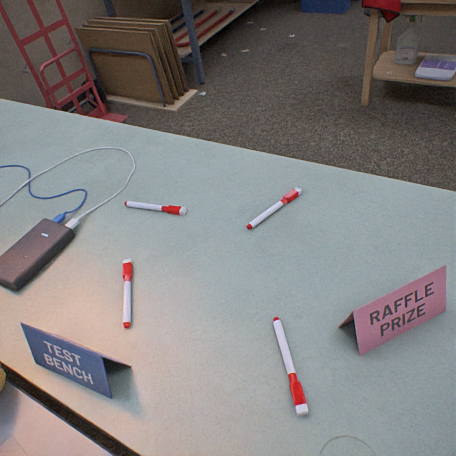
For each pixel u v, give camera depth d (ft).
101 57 8.453
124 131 3.253
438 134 6.603
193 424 1.563
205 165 2.766
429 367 1.591
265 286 1.978
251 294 1.956
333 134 7.020
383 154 6.434
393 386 1.559
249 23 11.498
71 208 2.634
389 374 1.593
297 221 2.262
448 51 8.606
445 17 9.886
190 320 1.899
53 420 1.651
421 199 2.249
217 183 2.606
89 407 1.669
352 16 10.781
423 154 6.295
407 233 2.090
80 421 4.072
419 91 7.627
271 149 6.961
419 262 1.951
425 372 1.579
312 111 7.655
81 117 3.533
